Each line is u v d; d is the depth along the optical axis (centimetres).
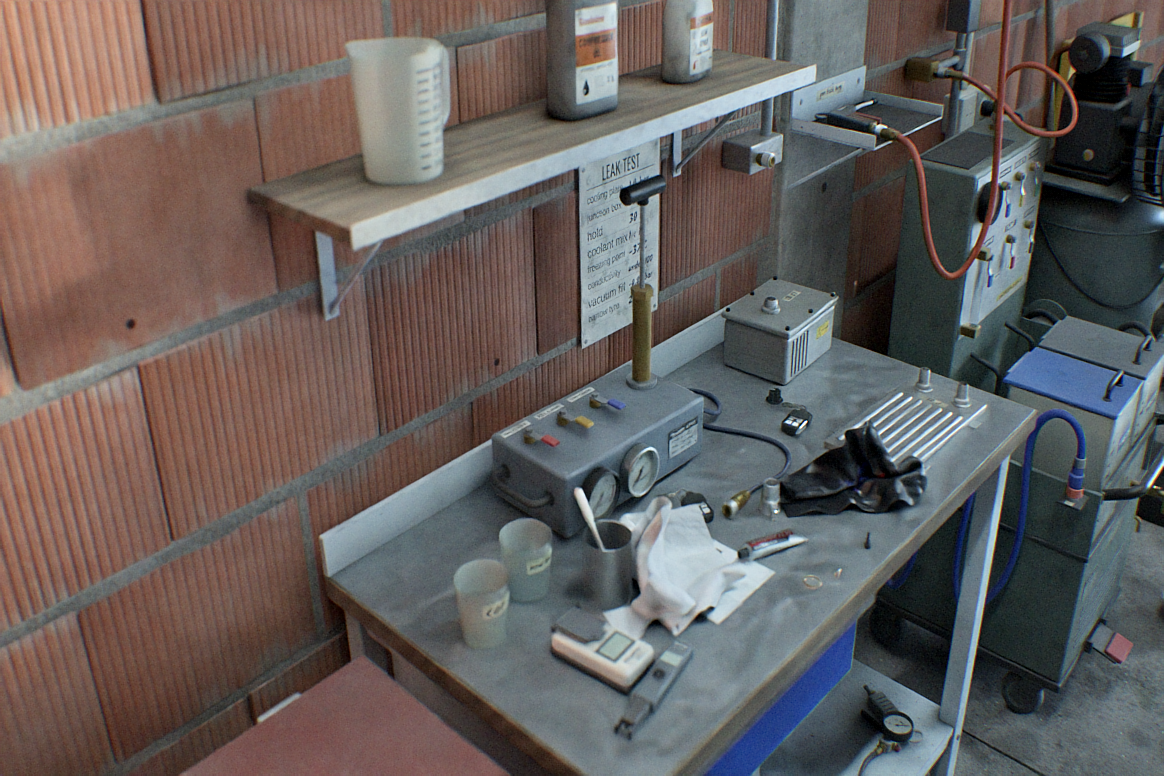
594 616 140.1
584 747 126.3
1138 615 280.8
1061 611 232.7
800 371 203.1
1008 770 238.2
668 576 149.9
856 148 239.0
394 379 159.0
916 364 238.8
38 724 130.1
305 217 124.3
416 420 164.9
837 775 208.3
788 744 215.5
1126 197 250.2
